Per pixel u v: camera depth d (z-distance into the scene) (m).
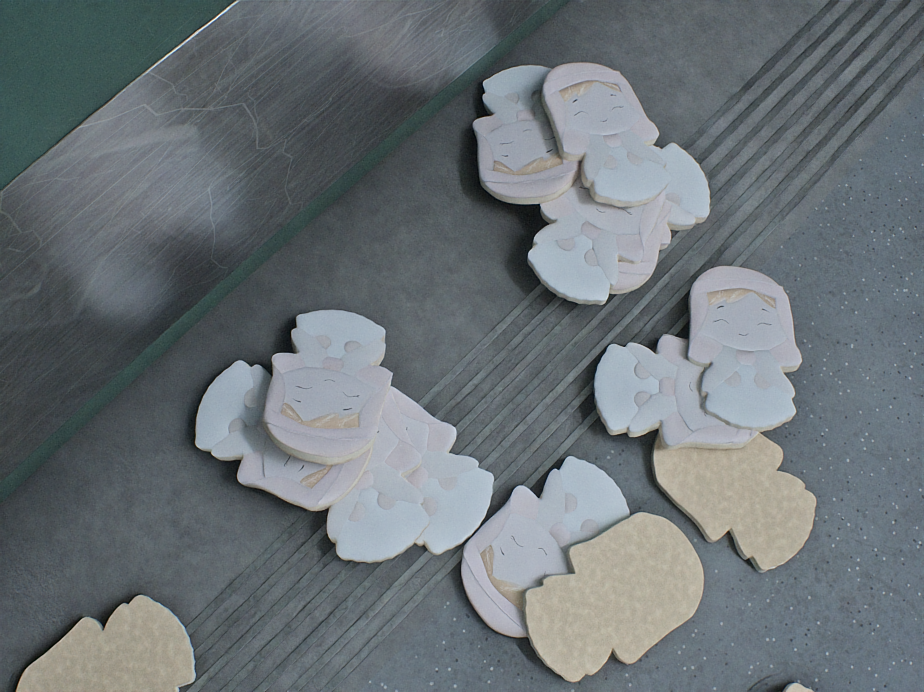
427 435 0.544
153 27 0.367
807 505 0.538
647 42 0.646
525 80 0.616
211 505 0.536
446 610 0.521
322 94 0.493
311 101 0.490
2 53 0.317
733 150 0.619
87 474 0.540
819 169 0.617
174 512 0.534
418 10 0.507
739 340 0.557
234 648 0.510
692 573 0.522
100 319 0.478
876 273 0.594
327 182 0.563
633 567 0.519
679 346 0.563
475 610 0.521
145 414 0.552
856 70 0.645
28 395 0.472
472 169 0.610
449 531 0.526
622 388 0.550
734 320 0.564
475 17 0.559
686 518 0.541
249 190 0.504
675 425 0.540
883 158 0.622
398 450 0.532
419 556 0.530
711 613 0.523
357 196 0.601
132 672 0.495
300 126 0.499
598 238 0.572
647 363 0.558
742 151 0.620
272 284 0.581
